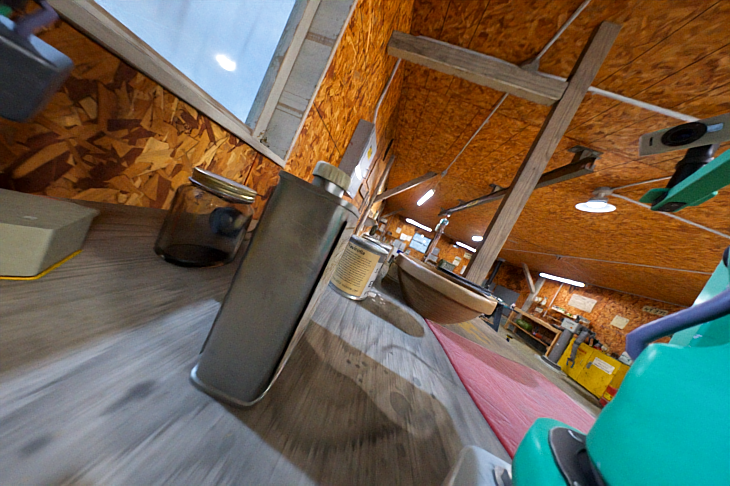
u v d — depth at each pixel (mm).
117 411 85
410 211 6292
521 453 73
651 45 733
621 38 750
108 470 70
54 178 214
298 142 595
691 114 867
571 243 2821
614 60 816
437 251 7749
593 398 3138
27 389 79
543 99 771
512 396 260
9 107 70
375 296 399
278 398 121
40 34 173
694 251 1742
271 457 94
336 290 325
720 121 271
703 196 276
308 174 747
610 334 3797
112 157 247
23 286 115
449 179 2658
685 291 2600
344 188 118
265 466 90
